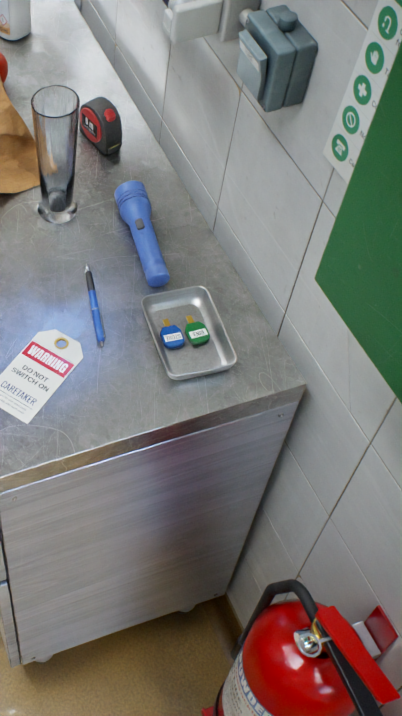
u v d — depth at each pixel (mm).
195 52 1181
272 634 1103
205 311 1144
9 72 1449
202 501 1273
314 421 1140
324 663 1070
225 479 1237
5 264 1207
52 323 1145
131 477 1131
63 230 1241
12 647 1511
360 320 685
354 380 1013
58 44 1488
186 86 1238
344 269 687
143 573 1433
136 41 1376
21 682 1732
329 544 1206
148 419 1056
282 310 1138
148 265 1166
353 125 873
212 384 1083
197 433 1093
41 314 1154
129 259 1206
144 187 1240
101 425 1053
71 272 1195
